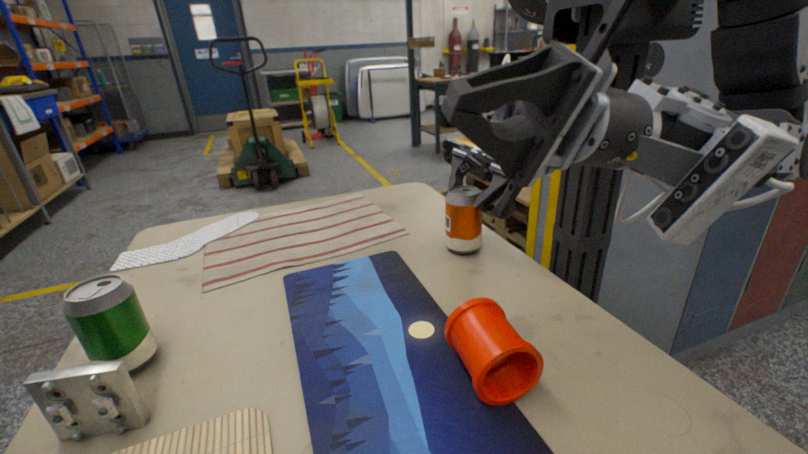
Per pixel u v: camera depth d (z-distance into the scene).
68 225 2.862
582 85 0.223
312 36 6.029
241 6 5.541
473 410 0.394
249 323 0.545
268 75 5.580
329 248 0.738
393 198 0.969
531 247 1.657
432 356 0.465
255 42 5.782
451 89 0.233
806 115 0.387
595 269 0.632
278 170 3.504
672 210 0.273
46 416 0.373
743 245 1.191
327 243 0.758
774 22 0.336
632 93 0.270
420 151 4.363
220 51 5.748
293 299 0.587
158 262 0.717
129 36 5.224
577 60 0.223
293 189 3.364
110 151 5.179
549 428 0.375
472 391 0.416
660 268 1.233
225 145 5.170
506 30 6.710
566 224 0.606
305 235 0.796
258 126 3.649
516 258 0.672
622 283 1.387
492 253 0.692
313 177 3.658
